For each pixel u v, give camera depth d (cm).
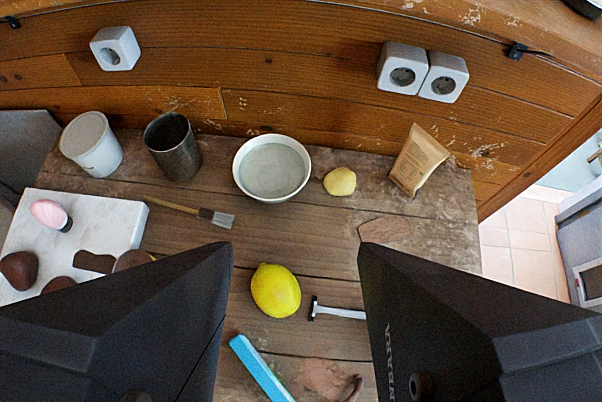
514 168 63.9
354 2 35.5
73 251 48.6
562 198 162.7
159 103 57.3
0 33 37.0
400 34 39.1
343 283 54.0
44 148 72.3
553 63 37.0
